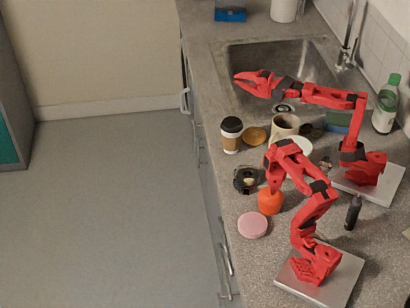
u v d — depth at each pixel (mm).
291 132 1362
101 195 2538
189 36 1948
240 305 1432
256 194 1303
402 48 1455
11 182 2615
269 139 1365
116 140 2867
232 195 1301
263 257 1151
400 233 1201
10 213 2452
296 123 1409
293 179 991
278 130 1367
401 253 1156
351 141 1236
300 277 1074
